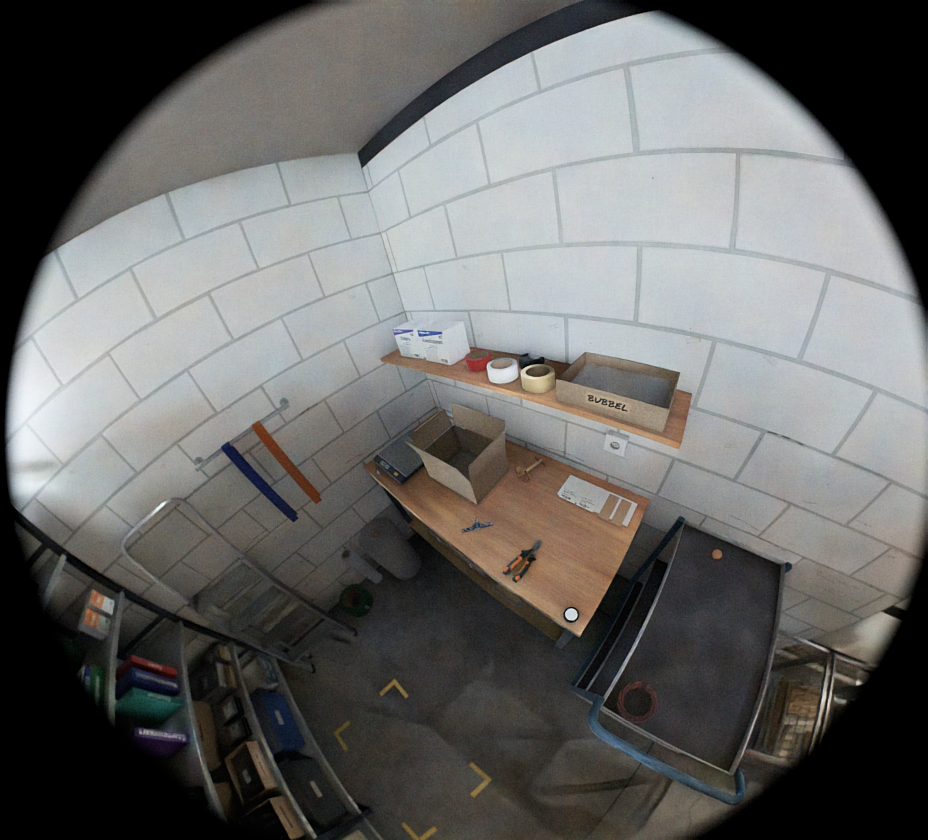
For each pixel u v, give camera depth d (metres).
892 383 0.198
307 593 1.410
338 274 1.025
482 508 1.098
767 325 0.394
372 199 0.957
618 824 0.402
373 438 1.490
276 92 0.282
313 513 1.323
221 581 0.900
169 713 0.385
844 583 0.399
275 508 1.142
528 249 0.716
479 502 1.121
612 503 0.971
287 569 1.266
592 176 0.460
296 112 0.394
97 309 0.371
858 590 0.350
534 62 0.304
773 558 0.584
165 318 0.576
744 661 0.415
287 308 0.922
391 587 1.696
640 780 0.549
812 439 0.409
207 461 0.787
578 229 0.579
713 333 0.503
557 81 0.321
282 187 0.685
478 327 1.077
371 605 1.584
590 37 0.202
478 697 1.072
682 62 0.159
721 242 0.373
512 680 1.120
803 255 0.258
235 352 0.824
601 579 0.762
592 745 0.760
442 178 0.704
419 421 1.715
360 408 1.364
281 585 1.094
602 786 0.580
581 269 0.651
